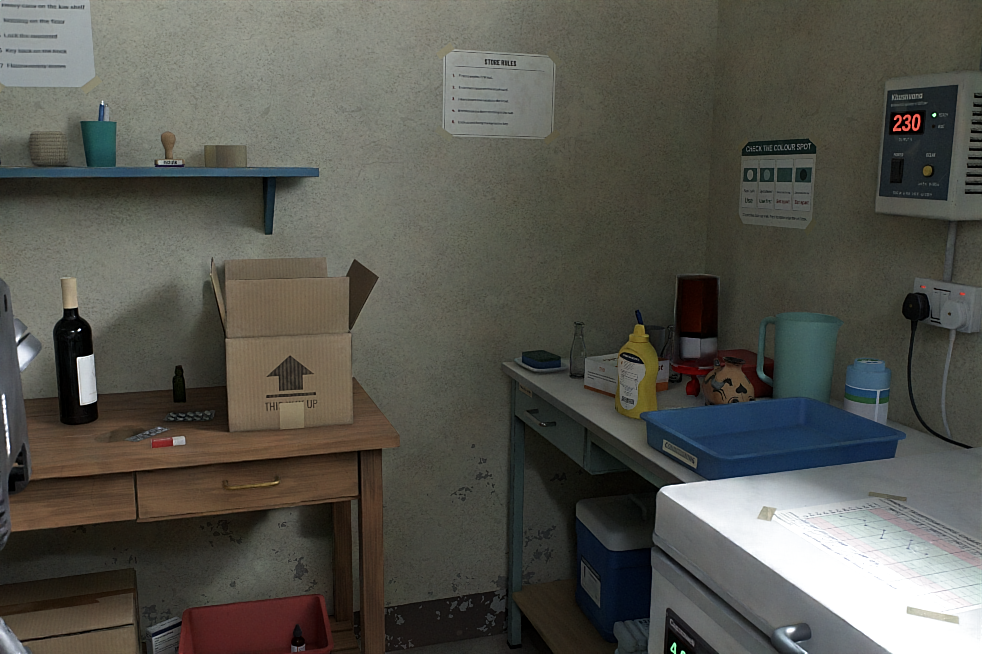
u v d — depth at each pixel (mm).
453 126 2232
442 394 2354
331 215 2179
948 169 1570
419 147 2216
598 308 2452
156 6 1973
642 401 1823
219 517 2226
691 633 1206
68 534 2119
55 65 1931
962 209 1572
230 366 1766
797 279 2148
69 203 1990
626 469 1939
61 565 2126
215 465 1723
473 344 2356
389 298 2262
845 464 1396
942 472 1361
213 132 2059
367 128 2168
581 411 1896
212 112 2051
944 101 1570
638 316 2368
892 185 1699
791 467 1486
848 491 1281
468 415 2388
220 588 2260
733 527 1153
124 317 2071
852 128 1942
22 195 1958
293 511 2284
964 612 935
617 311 2472
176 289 2096
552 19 2264
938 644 873
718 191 2449
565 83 2305
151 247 2062
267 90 2080
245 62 2053
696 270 2527
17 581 2101
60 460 1617
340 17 2101
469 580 2479
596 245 2416
